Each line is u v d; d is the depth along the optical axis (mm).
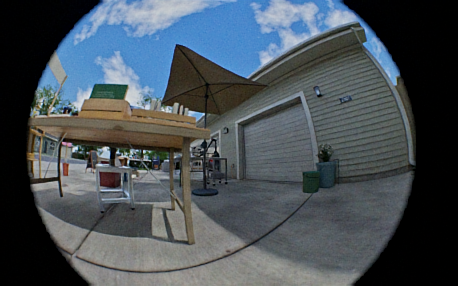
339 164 1323
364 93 696
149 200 1204
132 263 186
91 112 353
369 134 752
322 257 176
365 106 752
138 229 510
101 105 398
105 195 904
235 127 4174
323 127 1662
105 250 160
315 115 1806
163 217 809
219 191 2046
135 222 590
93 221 318
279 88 2592
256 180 3326
